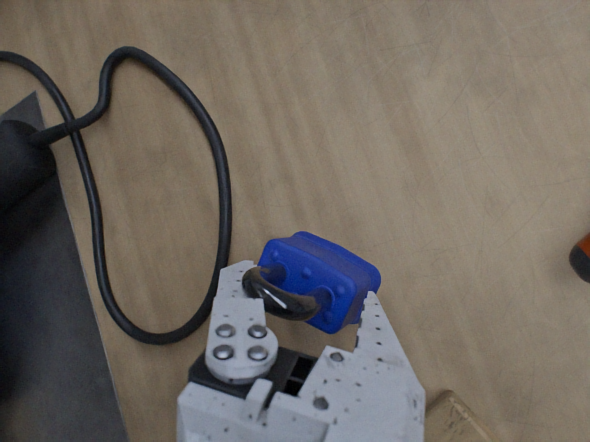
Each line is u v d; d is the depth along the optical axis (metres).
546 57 0.197
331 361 0.131
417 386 0.129
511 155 0.203
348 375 0.126
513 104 0.203
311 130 0.244
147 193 0.293
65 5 0.324
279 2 0.252
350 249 0.235
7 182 0.304
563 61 0.195
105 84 0.296
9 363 0.351
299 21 0.247
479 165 0.209
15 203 0.347
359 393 0.120
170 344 0.286
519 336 0.202
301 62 0.247
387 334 0.160
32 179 0.309
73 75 0.322
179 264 0.283
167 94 0.286
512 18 0.203
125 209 0.302
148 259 0.293
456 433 0.203
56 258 0.328
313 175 0.244
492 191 0.207
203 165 0.275
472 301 0.210
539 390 0.199
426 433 0.208
